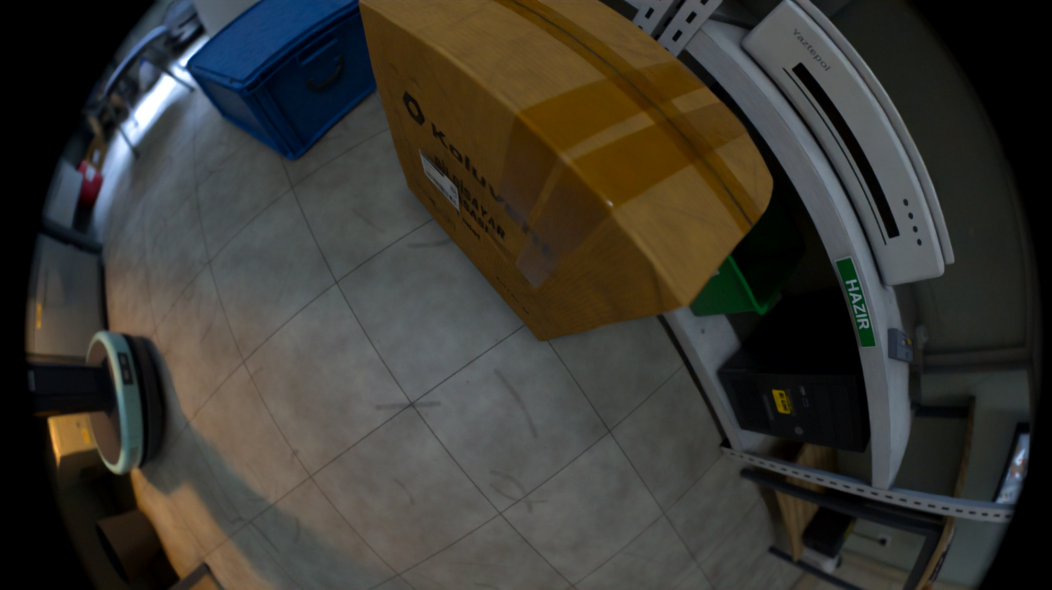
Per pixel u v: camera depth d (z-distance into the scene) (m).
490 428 0.660
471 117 0.234
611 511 0.707
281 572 0.498
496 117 0.210
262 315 0.557
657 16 0.235
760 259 0.677
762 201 0.241
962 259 0.173
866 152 0.178
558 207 0.248
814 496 0.520
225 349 0.524
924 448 0.378
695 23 0.209
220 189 0.522
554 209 0.255
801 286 0.700
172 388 0.460
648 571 0.721
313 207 0.598
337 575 0.542
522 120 0.194
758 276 0.607
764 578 0.843
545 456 0.681
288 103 0.427
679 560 0.746
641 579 0.715
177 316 0.478
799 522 0.688
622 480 0.718
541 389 0.690
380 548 0.580
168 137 0.420
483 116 0.221
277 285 0.570
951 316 0.246
